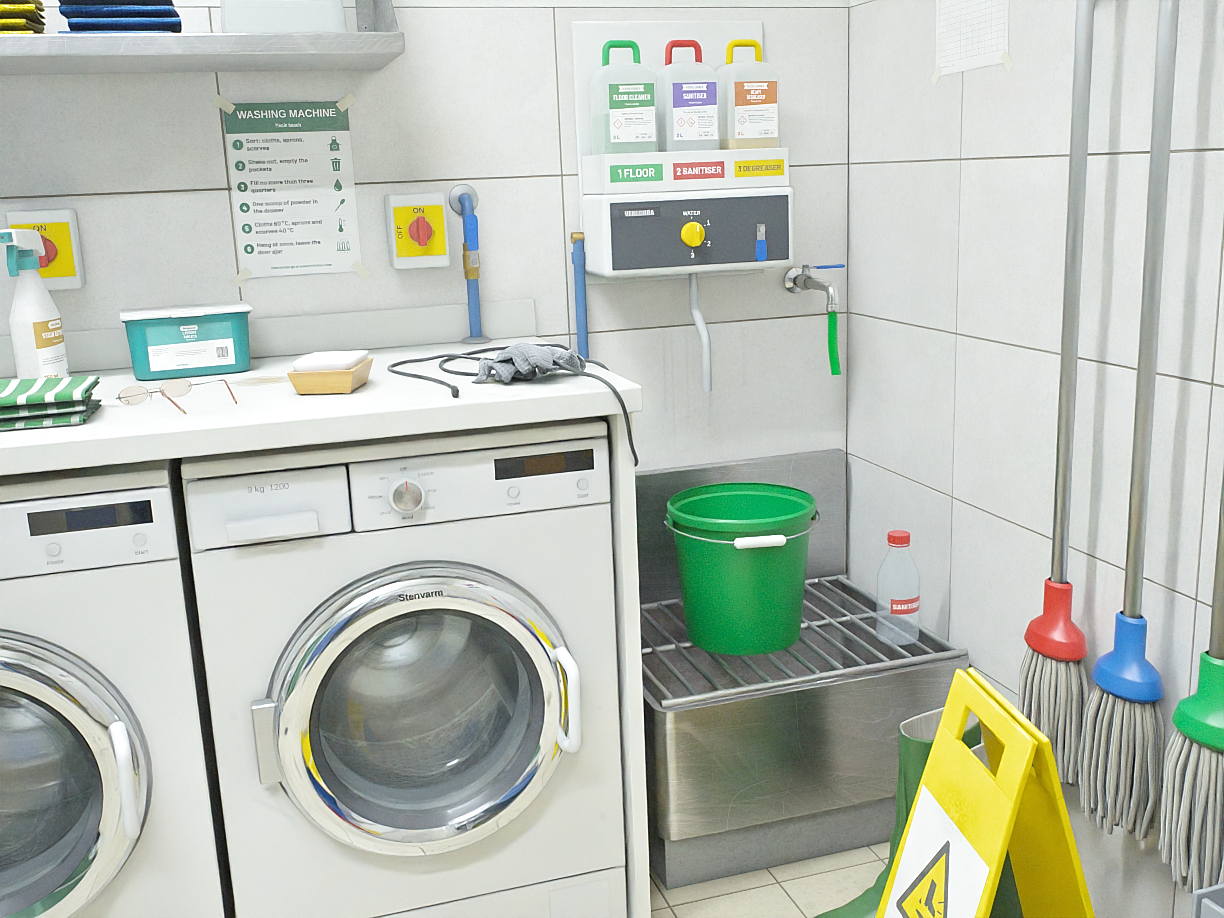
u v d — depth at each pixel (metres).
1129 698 1.690
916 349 2.296
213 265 2.143
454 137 2.222
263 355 2.180
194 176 2.103
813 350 2.531
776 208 2.277
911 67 2.210
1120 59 1.703
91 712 1.602
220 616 1.693
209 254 2.137
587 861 1.951
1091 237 1.799
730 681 2.584
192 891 1.742
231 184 2.124
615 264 2.206
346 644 1.713
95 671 1.645
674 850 2.093
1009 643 2.108
